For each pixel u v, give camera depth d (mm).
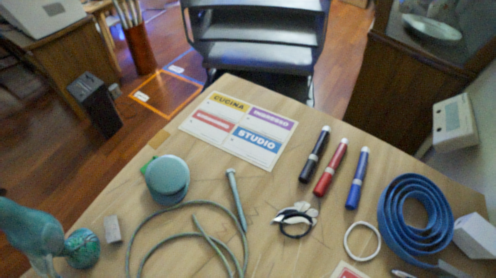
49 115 1666
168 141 463
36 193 1180
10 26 1231
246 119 491
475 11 749
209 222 360
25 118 1663
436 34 690
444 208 321
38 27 1019
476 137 411
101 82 1219
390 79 805
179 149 450
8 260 934
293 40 1186
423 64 666
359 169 392
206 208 375
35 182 1232
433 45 677
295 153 438
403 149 986
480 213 331
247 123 484
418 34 701
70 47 1225
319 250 326
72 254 268
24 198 1156
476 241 270
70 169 1303
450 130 472
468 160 469
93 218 356
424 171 398
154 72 1907
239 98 534
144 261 313
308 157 432
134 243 334
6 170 1298
